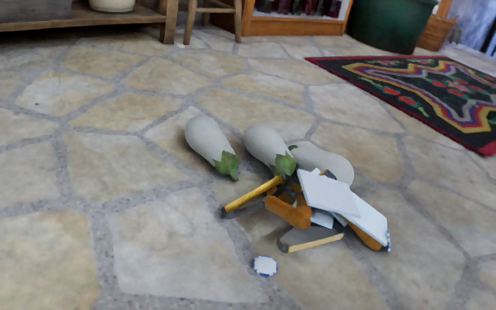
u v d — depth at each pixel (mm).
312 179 612
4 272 456
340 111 1131
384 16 1973
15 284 445
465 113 1368
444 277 591
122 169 696
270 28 1800
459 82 1805
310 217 555
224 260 553
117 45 1314
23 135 733
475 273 611
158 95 1002
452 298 553
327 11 2073
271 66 1389
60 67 1065
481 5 3376
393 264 601
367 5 2018
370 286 552
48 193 602
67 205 588
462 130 1196
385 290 550
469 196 839
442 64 2112
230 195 688
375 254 616
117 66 1136
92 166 687
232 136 877
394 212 730
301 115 1051
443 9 2907
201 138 738
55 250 506
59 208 579
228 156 709
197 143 744
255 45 1612
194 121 761
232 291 507
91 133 784
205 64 1280
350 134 1004
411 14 1928
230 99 1058
